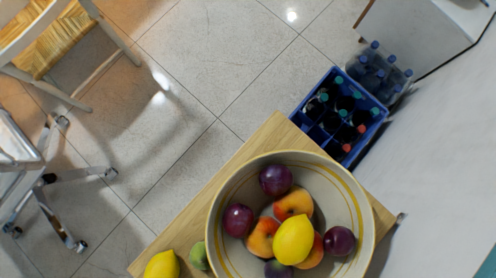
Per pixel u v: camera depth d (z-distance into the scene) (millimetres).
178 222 535
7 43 997
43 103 1432
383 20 1173
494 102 553
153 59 1465
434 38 1034
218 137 1407
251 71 1455
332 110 1300
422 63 1192
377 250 558
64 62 1465
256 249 460
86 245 1309
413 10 1009
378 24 1216
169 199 1364
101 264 1315
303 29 1490
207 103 1431
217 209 475
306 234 423
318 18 1501
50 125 1302
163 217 1351
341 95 1338
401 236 522
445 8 910
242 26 1492
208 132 1411
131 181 1375
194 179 1378
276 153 470
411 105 1125
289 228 428
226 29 1489
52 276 1302
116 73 1454
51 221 1217
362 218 473
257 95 1438
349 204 492
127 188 1370
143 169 1384
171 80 1448
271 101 1433
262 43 1478
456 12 908
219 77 1451
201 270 522
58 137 1405
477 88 678
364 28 1307
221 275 449
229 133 1410
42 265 1309
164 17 1500
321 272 490
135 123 1416
